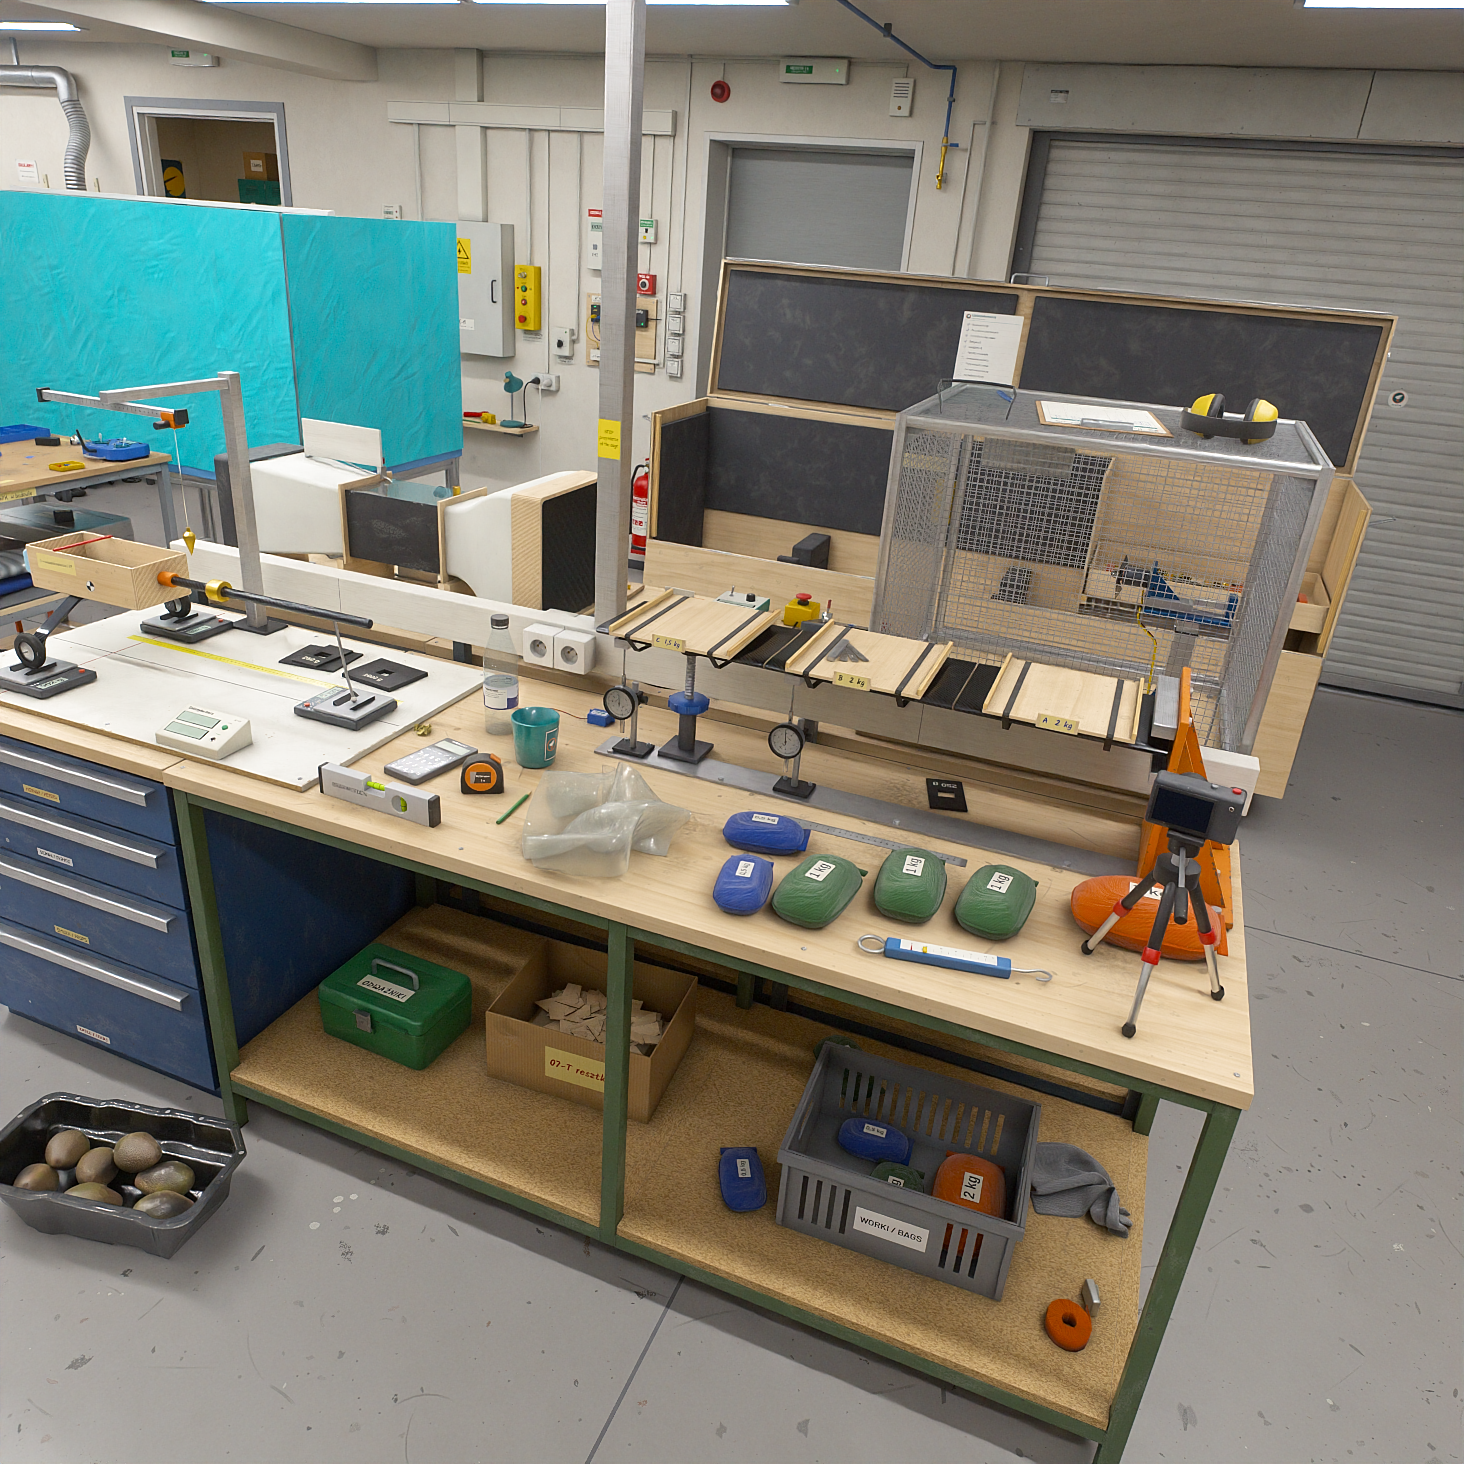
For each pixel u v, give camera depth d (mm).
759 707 2138
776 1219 1860
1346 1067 2574
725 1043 2282
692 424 4161
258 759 1877
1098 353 3783
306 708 2032
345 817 1744
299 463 2667
